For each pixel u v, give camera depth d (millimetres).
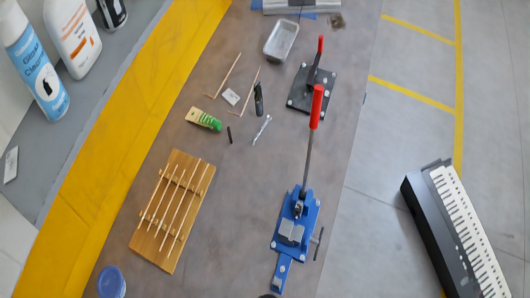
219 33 1466
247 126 1229
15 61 476
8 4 430
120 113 993
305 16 1492
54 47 673
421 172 1963
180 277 989
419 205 1872
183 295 964
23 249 686
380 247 1931
